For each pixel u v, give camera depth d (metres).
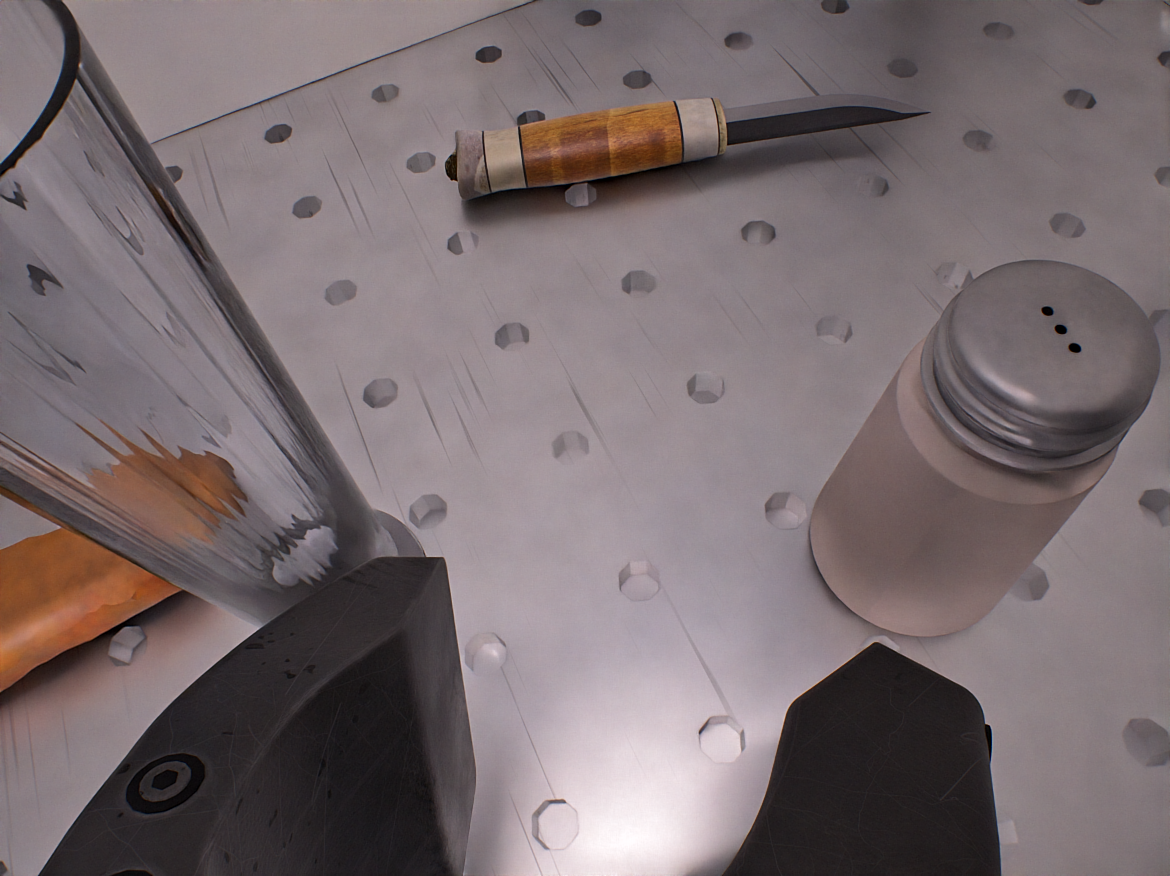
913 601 0.205
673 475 0.259
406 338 0.294
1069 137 0.313
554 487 0.260
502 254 0.309
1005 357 0.143
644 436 0.266
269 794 0.095
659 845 0.209
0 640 0.222
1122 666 0.219
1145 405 0.144
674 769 0.217
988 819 0.089
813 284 0.289
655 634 0.235
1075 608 0.228
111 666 0.244
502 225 0.316
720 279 0.294
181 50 0.331
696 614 0.237
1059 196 0.299
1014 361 0.143
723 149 0.313
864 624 0.231
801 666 0.227
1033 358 0.143
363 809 0.118
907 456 0.170
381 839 0.124
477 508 0.259
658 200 0.315
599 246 0.306
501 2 0.376
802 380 0.271
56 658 0.247
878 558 0.200
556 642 0.236
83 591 0.227
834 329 0.289
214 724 0.098
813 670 0.226
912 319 0.279
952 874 0.080
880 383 0.268
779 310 0.285
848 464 0.205
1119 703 0.215
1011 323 0.147
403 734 0.124
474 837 0.213
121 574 0.230
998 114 0.322
